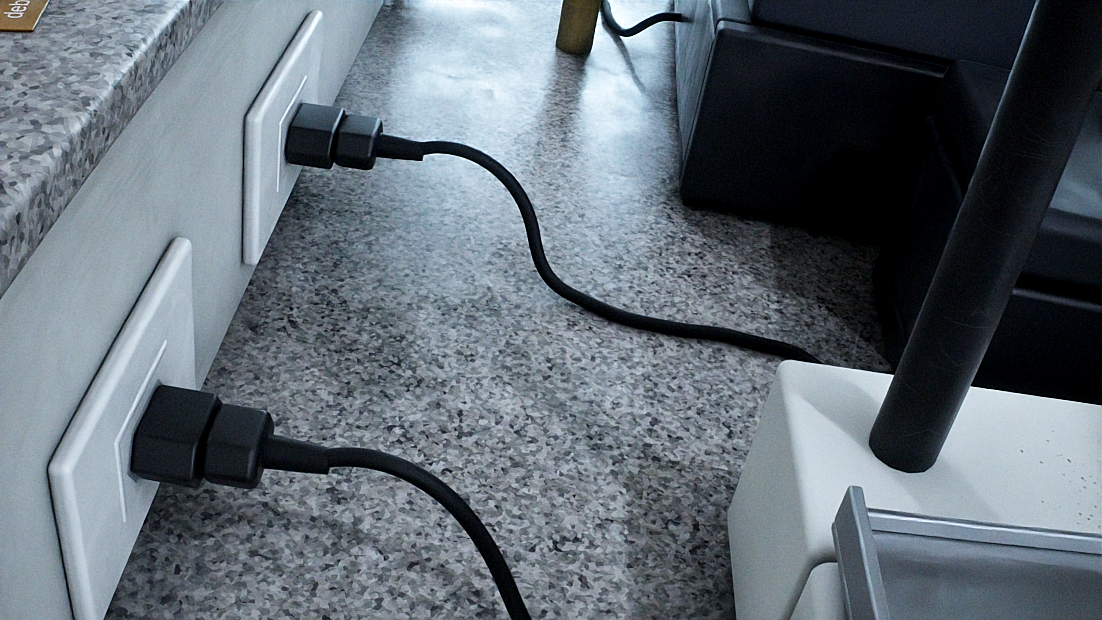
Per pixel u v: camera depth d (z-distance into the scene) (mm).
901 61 576
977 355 329
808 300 583
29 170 230
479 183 621
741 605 389
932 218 511
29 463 285
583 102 717
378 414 468
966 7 564
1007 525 307
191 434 351
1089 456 374
